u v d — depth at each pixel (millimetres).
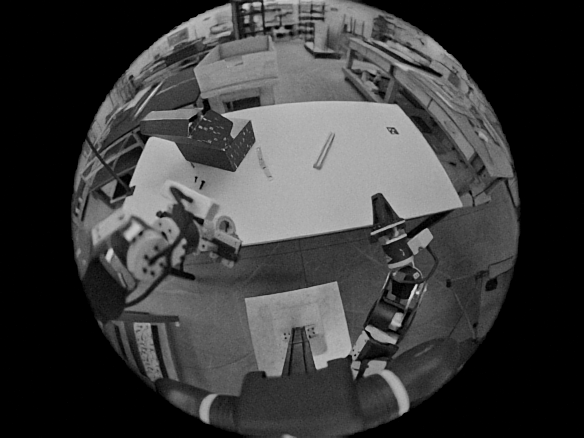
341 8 3165
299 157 760
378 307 319
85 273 67
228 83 868
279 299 806
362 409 90
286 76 2674
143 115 955
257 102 1849
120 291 126
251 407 96
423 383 90
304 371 237
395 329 283
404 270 317
